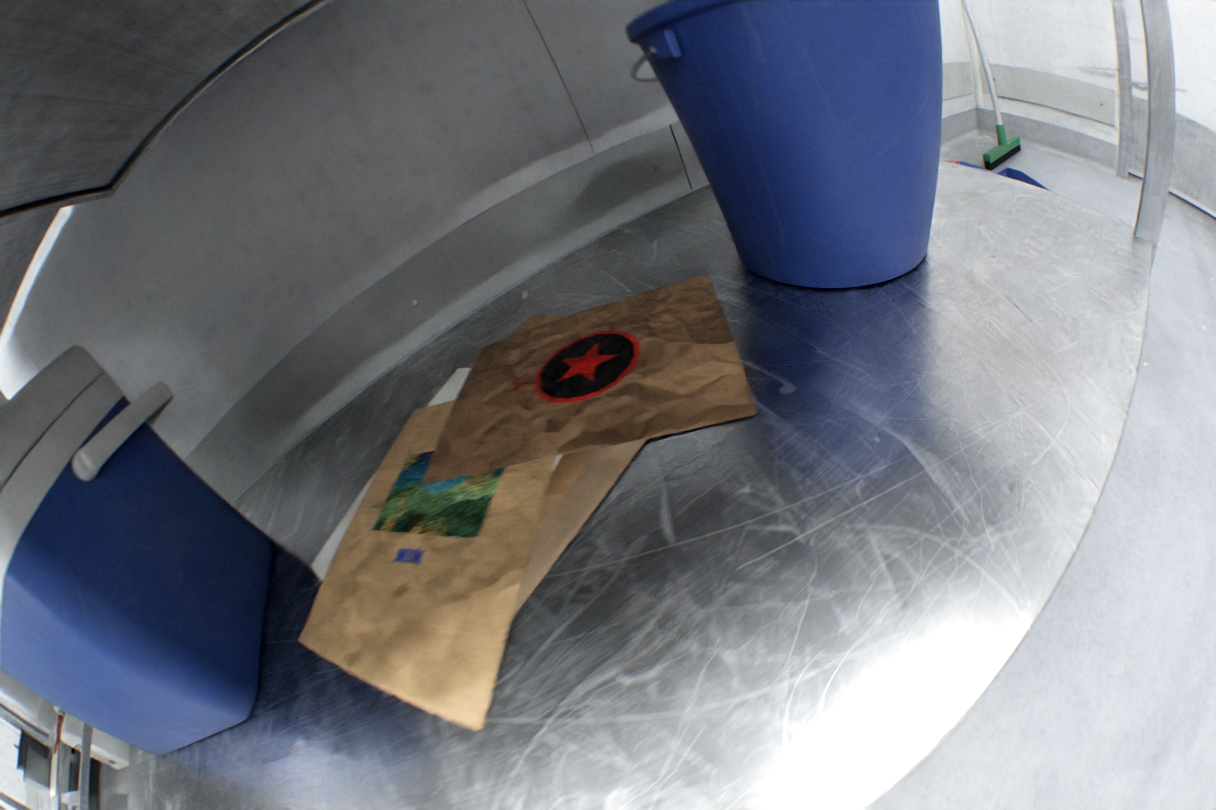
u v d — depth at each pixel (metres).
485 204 0.597
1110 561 0.191
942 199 0.358
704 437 0.264
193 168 0.335
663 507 0.239
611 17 0.488
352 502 0.369
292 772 0.169
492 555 0.254
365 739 0.183
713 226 0.491
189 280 0.414
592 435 0.298
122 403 0.217
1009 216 0.290
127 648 0.129
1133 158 0.420
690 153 0.680
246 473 0.606
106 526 0.156
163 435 0.485
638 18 0.209
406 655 0.220
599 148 0.620
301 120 0.394
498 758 0.161
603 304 0.443
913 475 0.185
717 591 0.191
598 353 0.372
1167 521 0.152
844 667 0.140
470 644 0.213
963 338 0.226
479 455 0.330
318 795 0.154
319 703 0.211
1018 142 0.777
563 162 0.610
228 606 0.257
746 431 0.254
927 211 0.253
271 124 0.372
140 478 0.215
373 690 0.210
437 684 0.199
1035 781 0.118
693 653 0.173
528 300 0.533
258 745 0.189
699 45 0.200
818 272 0.309
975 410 0.189
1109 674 0.128
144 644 0.145
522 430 0.331
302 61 0.342
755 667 0.158
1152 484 0.188
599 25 0.491
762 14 0.159
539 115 0.550
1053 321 0.192
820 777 0.111
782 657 0.156
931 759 0.194
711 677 0.162
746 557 0.198
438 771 0.161
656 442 0.277
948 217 0.329
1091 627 0.171
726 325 0.335
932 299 0.263
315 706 0.209
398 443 0.402
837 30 0.150
